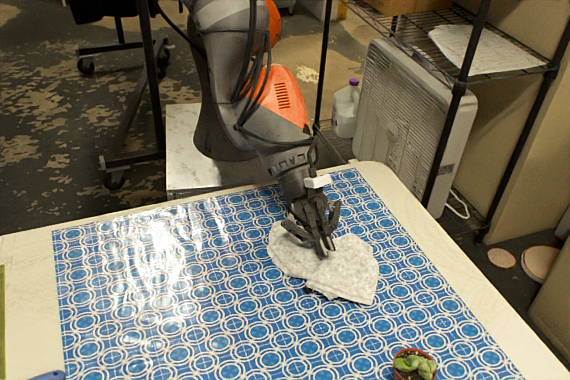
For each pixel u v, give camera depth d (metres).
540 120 1.722
